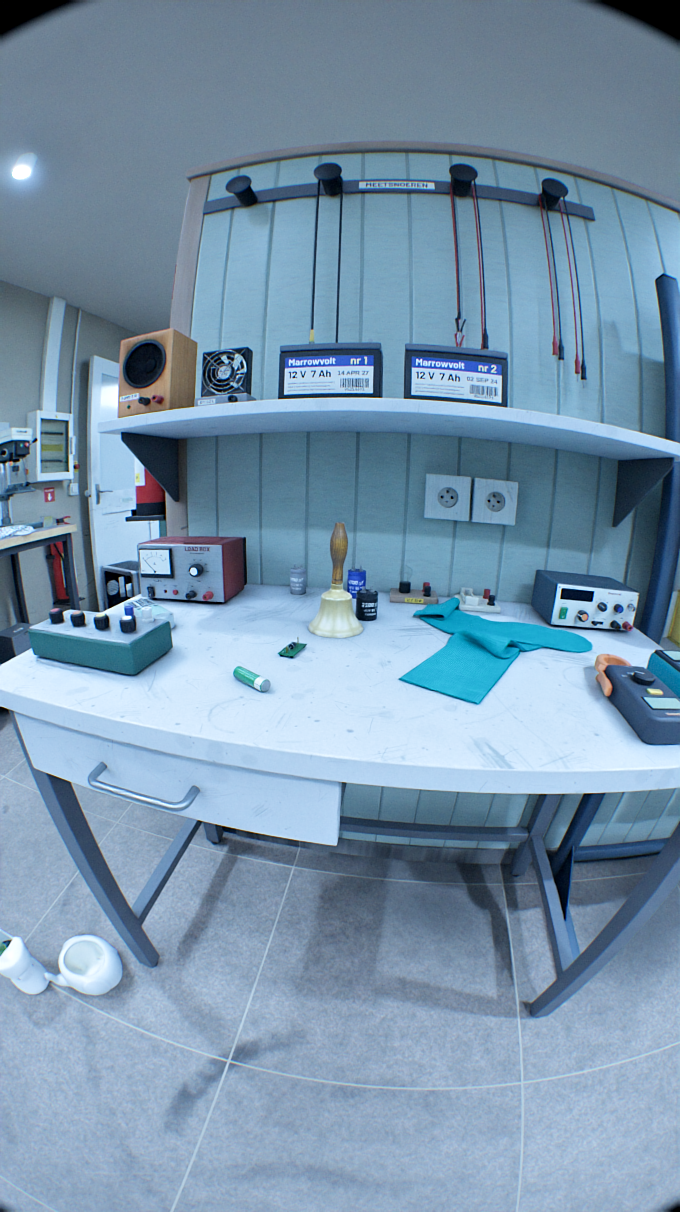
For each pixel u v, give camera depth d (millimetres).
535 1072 419
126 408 585
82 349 2192
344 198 564
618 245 491
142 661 453
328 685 450
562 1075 392
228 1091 416
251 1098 407
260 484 811
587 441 537
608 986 580
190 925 825
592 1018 510
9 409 1748
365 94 517
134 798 361
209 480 823
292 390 548
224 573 703
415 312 647
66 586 2378
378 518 796
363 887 985
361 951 790
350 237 602
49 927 709
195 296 686
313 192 558
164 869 804
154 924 807
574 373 631
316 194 560
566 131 498
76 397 2290
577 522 729
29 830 1011
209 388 589
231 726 366
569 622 640
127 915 619
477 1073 450
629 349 584
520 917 846
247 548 858
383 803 1024
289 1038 559
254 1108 385
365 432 745
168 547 697
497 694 433
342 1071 485
